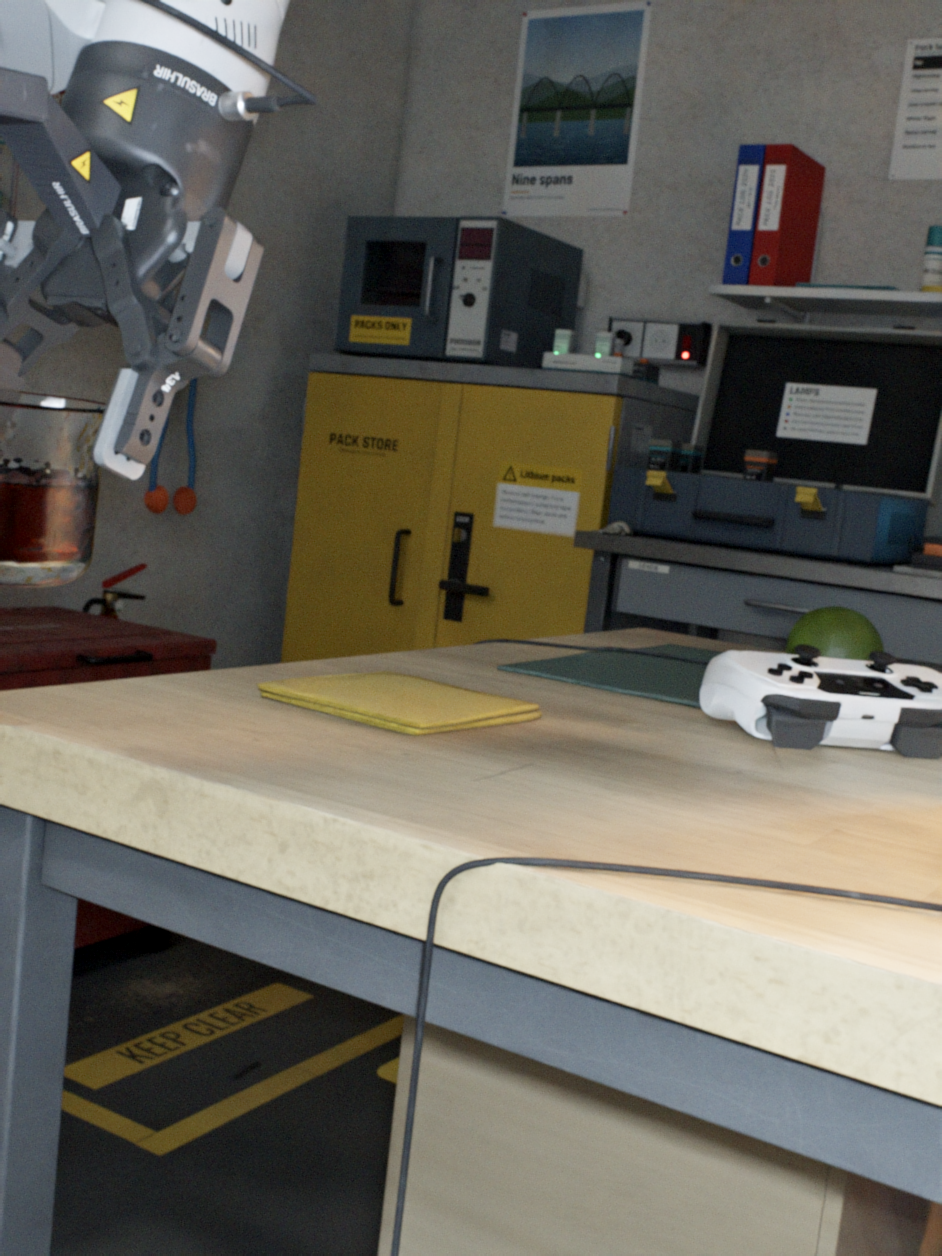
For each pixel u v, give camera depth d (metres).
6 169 2.759
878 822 0.703
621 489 2.860
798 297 3.025
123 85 0.552
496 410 3.075
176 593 3.369
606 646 1.303
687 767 0.787
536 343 3.348
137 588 3.257
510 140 3.657
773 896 0.553
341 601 3.314
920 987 0.474
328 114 3.563
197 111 0.560
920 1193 0.511
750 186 3.067
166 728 0.737
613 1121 0.985
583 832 0.619
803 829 0.670
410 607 3.214
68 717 0.737
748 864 0.596
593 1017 0.578
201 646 2.714
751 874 0.581
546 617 3.033
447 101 3.751
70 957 0.774
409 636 3.219
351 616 3.301
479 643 1.245
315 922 0.651
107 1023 2.432
